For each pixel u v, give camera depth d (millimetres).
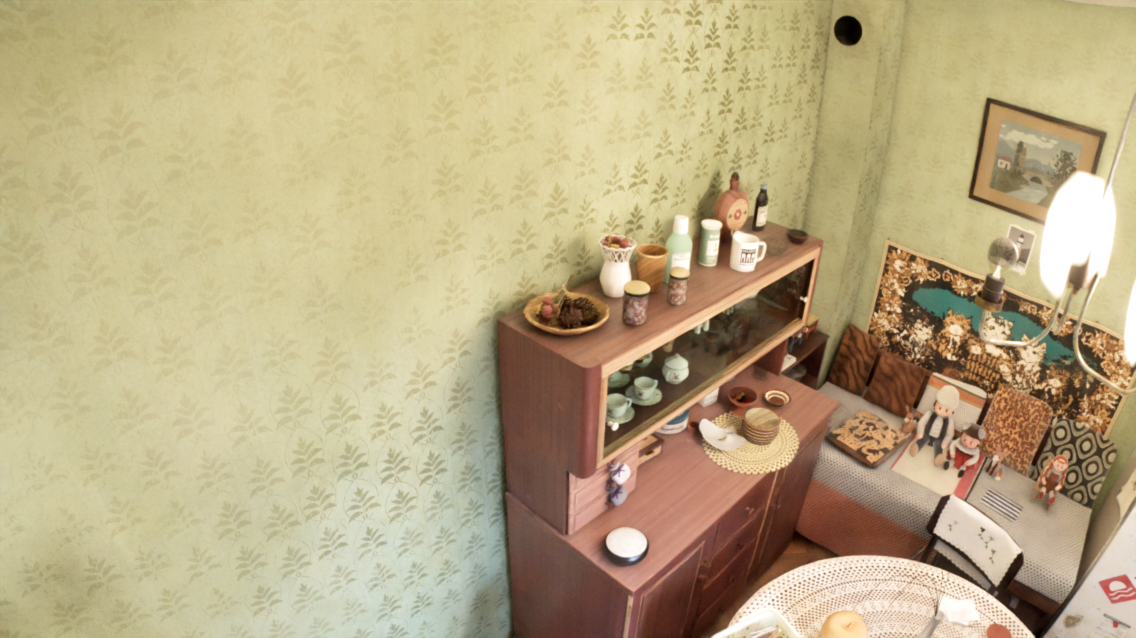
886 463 2681
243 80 1052
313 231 1285
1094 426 2430
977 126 2461
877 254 3053
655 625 1996
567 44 1572
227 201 1123
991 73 2322
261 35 1039
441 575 2011
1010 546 1929
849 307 3190
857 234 2901
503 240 1680
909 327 3039
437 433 1767
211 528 1335
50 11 762
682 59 1911
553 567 1995
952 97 2497
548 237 1795
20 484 966
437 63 1337
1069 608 2141
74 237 922
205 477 1286
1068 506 2366
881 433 2735
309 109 1173
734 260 2030
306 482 1499
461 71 1389
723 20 1982
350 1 1135
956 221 2692
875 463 2611
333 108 1209
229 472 1329
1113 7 1858
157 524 1225
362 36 1187
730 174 2350
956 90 2471
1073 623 2140
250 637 1519
